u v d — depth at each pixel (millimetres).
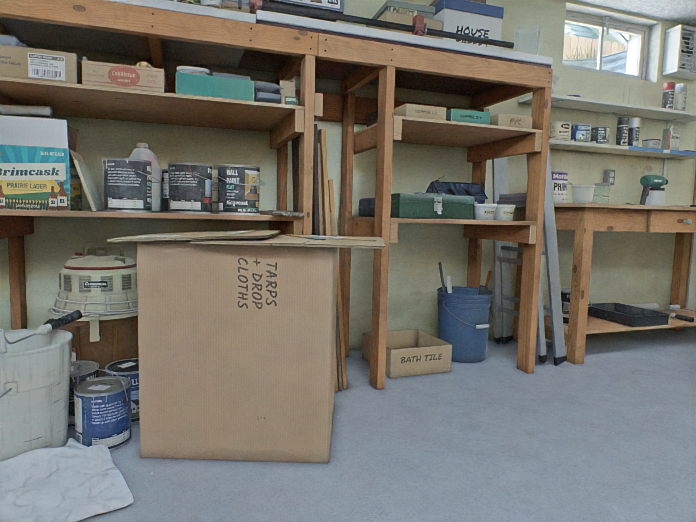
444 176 2830
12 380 1325
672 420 1873
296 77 2494
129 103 1871
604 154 3206
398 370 2280
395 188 2735
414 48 2029
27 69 1598
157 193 2134
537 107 2314
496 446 1624
